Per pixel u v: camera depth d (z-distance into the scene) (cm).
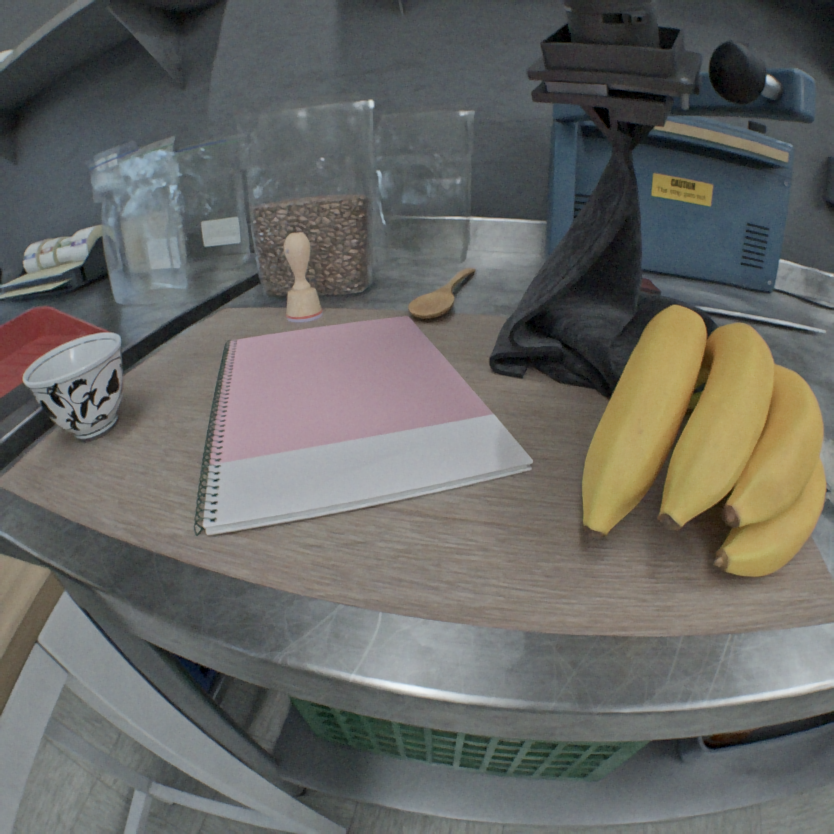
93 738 69.1
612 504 17.0
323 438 26.2
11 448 28.3
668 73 17.9
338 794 53.9
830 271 64.2
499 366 34.8
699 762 51.8
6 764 8.2
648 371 18.3
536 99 24.1
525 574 18.6
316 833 48.2
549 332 34.7
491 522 21.4
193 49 64.7
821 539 18.0
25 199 88.4
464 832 62.7
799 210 60.6
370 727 51.7
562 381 33.7
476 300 51.1
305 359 35.8
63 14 39.1
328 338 39.6
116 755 67.3
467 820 51.0
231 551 19.5
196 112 72.7
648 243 60.4
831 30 37.4
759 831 47.3
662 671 13.8
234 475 23.0
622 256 32.0
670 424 17.3
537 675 14.4
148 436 27.8
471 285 56.6
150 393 33.2
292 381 32.5
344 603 17.4
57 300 69.7
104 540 19.4
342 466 24.0
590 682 13.9
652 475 17.1
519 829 62.3
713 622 15.2
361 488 22.4
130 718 18.0
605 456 17.4
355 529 21.1
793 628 14.0
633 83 19.5
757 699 11.8
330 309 49.1
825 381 34.5
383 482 22.9
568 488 23.3
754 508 15.2
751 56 14.6
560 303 35.1
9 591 13.2
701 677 13.2
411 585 18.2
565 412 29.9
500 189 73.5
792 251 65.2
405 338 39.4
